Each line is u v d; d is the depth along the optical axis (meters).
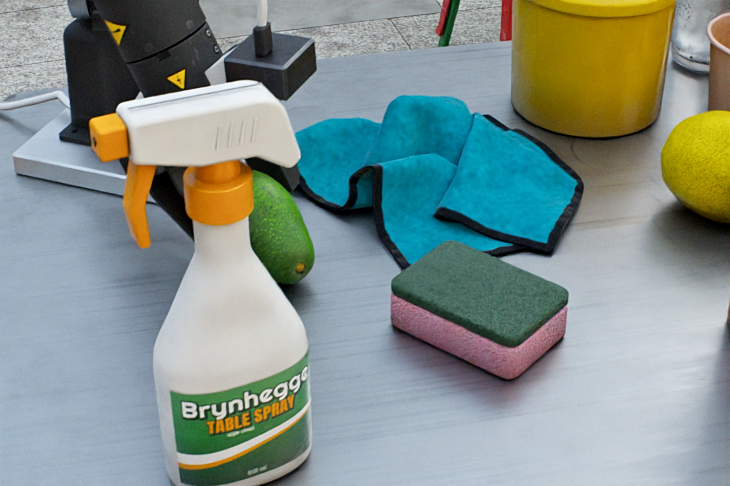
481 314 0.817
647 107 1.061
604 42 1.012
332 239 0.943
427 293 0.835
